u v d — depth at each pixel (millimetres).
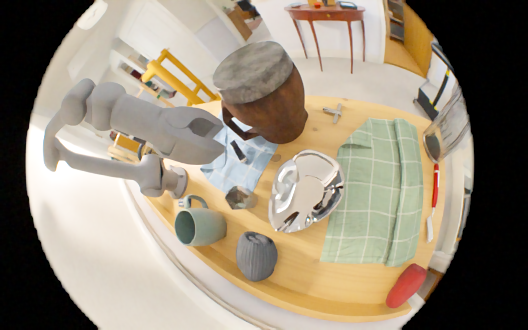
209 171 366
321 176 216
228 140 368
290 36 1151
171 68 2229
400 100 687
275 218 221
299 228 204
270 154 296
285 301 145
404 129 148
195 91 1524
